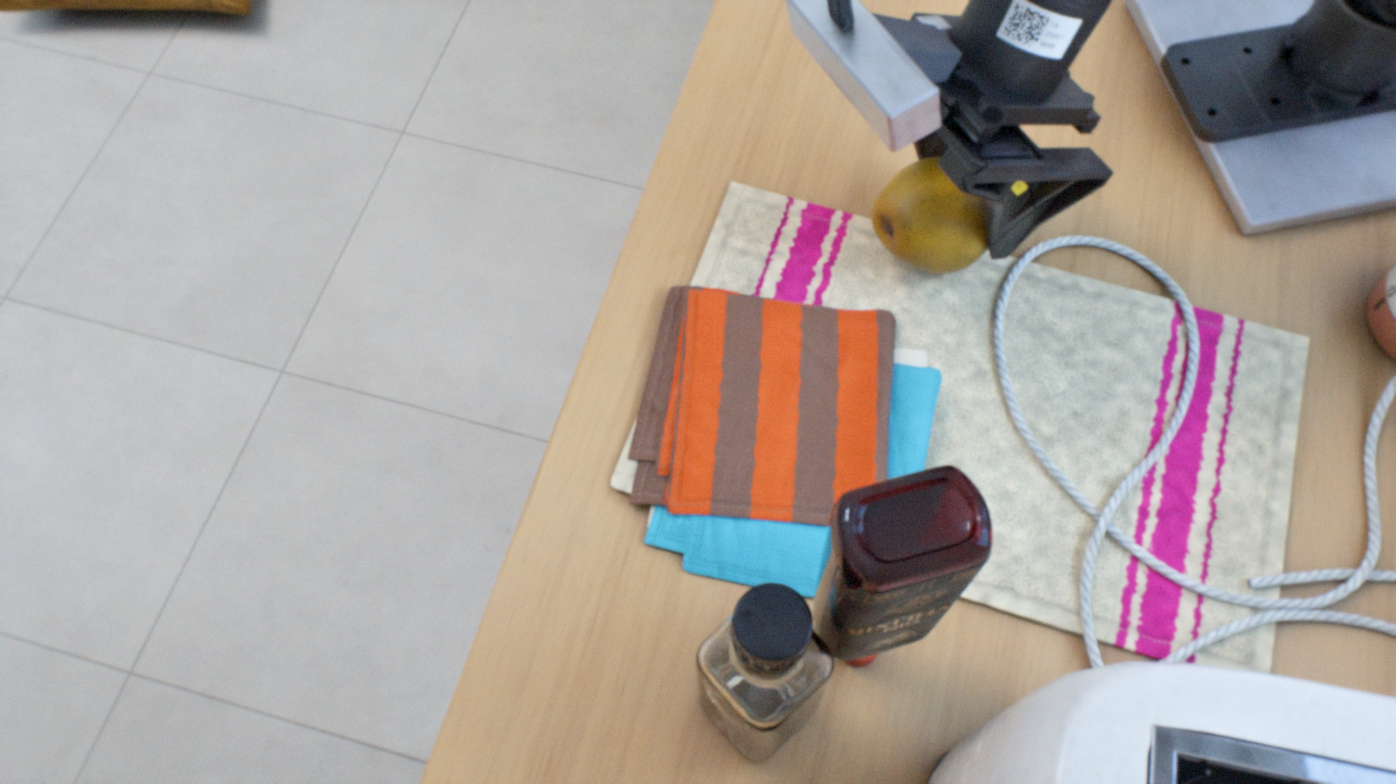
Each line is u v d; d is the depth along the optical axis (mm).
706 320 627
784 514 578
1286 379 624
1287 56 700
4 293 1727
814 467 587
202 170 1828
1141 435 610
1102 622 565
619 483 597
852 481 582
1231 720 361
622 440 613
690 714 549
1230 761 355
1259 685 366
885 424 591
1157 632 563
